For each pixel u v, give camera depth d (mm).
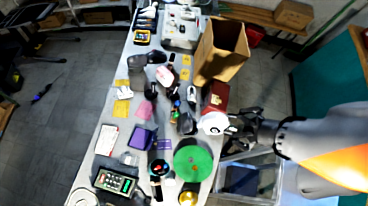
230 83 1082
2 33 2250
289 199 356
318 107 461
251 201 570
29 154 1909
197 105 549
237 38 318
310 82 497
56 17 1720
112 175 631
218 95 442
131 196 601
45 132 1865
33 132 1930
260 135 217
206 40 383
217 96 444
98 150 702
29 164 1891
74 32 1930
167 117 602
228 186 908
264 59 864
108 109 712
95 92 1688
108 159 686
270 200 435
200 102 543
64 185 1692
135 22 669
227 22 300
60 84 1881
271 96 865
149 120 633
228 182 918
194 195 492
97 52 1740
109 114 707
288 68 726
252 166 878
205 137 528
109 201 660
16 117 2072
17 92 2141
